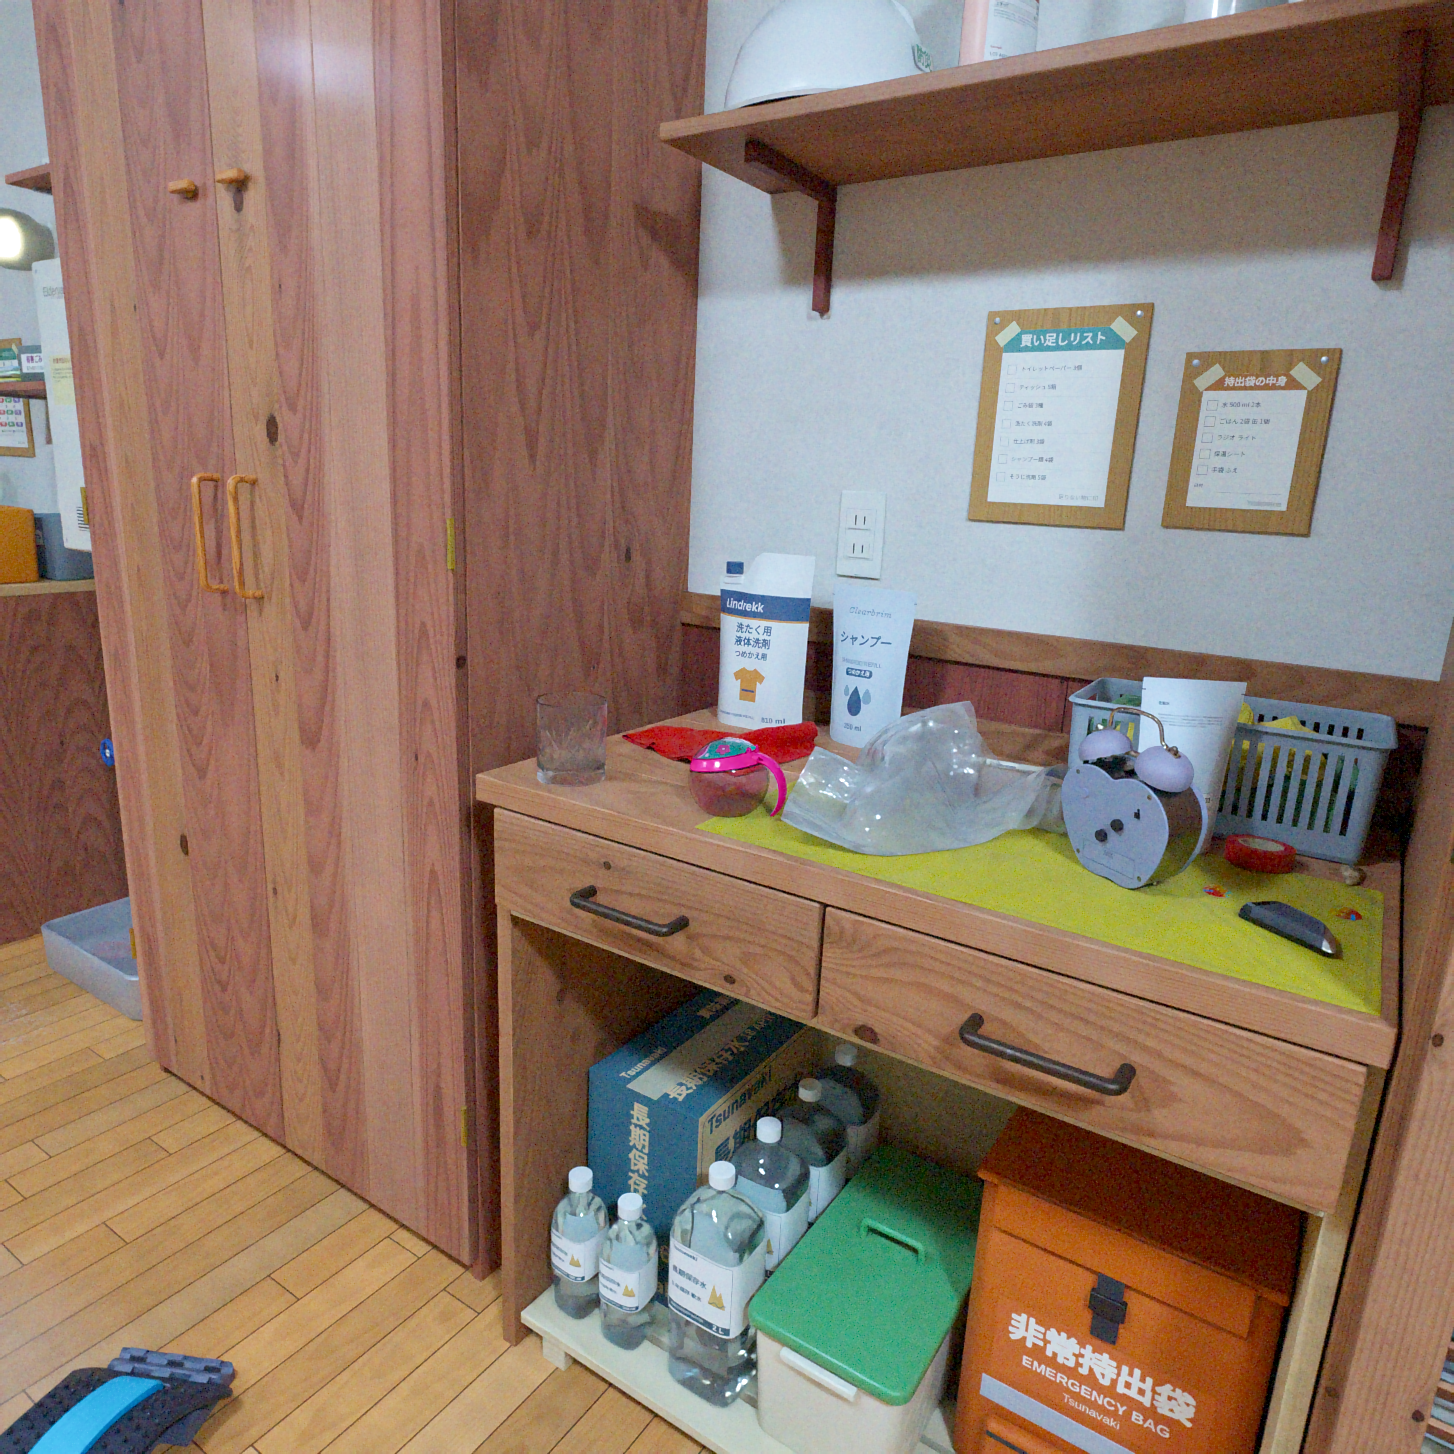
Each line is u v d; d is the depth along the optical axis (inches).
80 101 57.79
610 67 50.33
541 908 45.29
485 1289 57.74
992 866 37.54
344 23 44.99
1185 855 34.88
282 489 53.73
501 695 51.48
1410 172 39.47
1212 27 34.51
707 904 39.81
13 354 106.80
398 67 43.66
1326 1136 28.58
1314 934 31.42
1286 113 40.67
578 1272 52.26
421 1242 61.03
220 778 62.61
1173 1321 39.36
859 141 46.23
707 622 62.31
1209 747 38.77
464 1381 51.89
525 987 49.62
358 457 49.79
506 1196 51.96
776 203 55.50
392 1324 55.13
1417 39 33.08
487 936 53.68
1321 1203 28.98
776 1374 46.09
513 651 51.66
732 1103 53.42
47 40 58.56
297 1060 63.55
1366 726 43.28
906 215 51.62
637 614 59.70
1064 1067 31.09
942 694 54.92
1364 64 35.84
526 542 51.11
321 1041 61.54
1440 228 39.91
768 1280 47.71
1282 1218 40.77
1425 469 41.55
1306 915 32.87
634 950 42.51
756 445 58.93
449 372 45.37
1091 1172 43.03
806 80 43.45
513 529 50.21
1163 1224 40.14
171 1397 47.69
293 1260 59.23
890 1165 56.11
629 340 54.98
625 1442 49.00
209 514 58.03
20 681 92.66
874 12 43.30
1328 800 39.16
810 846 38.79
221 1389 49.51
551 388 50.73
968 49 40.90
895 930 35.25
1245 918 33.59
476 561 48.55
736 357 58.62
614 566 57.19
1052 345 48.53
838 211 53.60
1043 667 51.16
